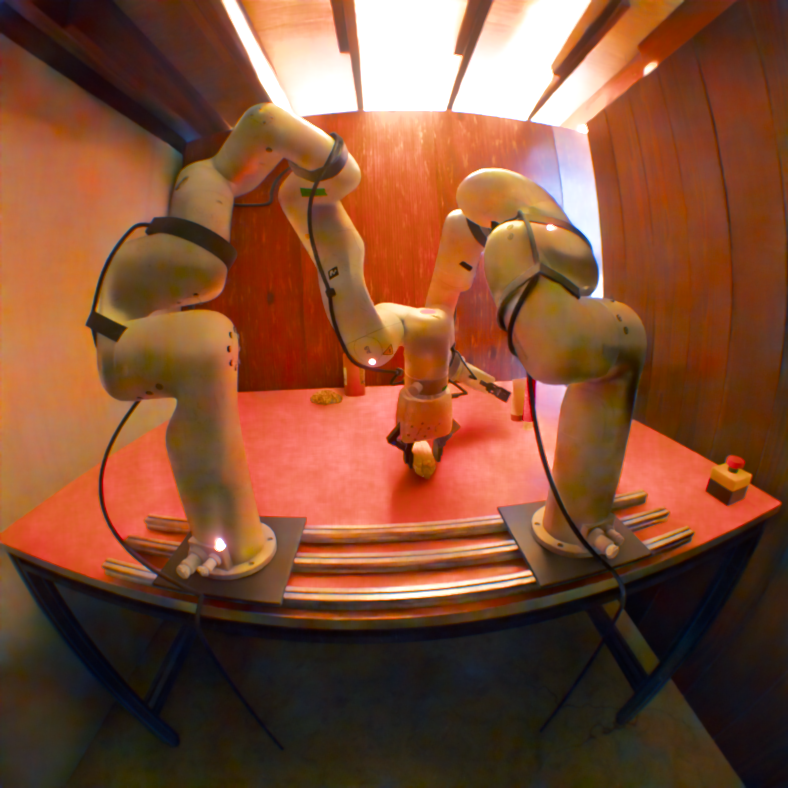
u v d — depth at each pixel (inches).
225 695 31.75
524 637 41.84
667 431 37.65
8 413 21.57
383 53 38.98
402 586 14.92
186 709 27.81
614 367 12.08
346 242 18.66
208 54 31.82
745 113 14.62
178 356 11.61
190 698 29.77
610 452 13.02
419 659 40.46
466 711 30.72
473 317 57.00
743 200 19.11
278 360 58.55
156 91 30.25
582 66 35.02
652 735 19.39
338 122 47.93
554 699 29.65
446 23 30.68
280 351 58.17
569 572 13.13
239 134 12.50
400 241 53.79
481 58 38.89
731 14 10.48
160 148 44.29
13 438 22.04
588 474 13.57
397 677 37.41
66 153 24.01
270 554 15.36
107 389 11.55
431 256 54.43
